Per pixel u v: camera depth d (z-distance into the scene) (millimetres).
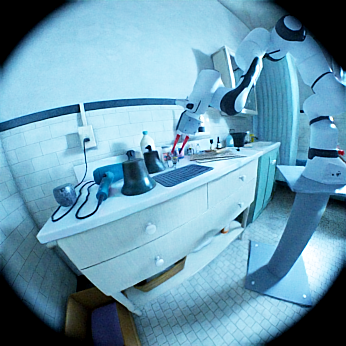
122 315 359
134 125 670
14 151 360
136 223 318
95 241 264
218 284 602
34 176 435
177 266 574
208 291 572
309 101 307
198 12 690
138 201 291
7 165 344
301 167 472
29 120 374
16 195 371
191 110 395
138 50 573
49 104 420
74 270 596
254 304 417
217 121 1021
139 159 344
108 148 621
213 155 658
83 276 632
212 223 518
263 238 849
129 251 324
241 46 299
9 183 341
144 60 609
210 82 340
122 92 599
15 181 380
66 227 204
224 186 506
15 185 378
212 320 402
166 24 600
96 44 449
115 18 440
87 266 258
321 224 706
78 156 545
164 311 488
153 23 557
